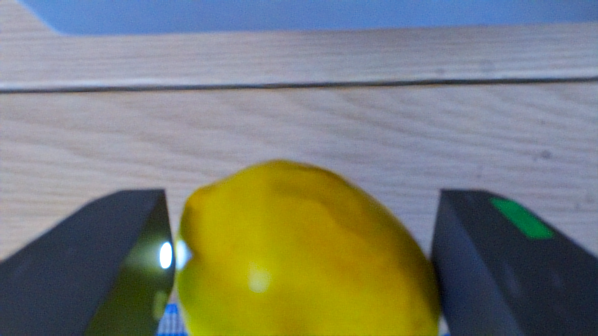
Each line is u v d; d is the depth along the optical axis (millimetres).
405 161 174
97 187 178
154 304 91
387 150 175
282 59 185
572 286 70
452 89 179
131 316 79
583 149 171
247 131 179
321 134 178
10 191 179
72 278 72
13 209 178
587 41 180
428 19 91
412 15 89
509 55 180
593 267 75
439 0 84
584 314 65
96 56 190
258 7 86
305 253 81
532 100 176
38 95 188
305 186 90
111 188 177
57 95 187
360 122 178
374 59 183
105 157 180
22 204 178
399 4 85
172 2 85
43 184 179
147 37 190
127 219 88
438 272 100
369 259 83
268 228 82
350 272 81
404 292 84
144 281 86
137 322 82
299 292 80
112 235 83
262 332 79
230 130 180
